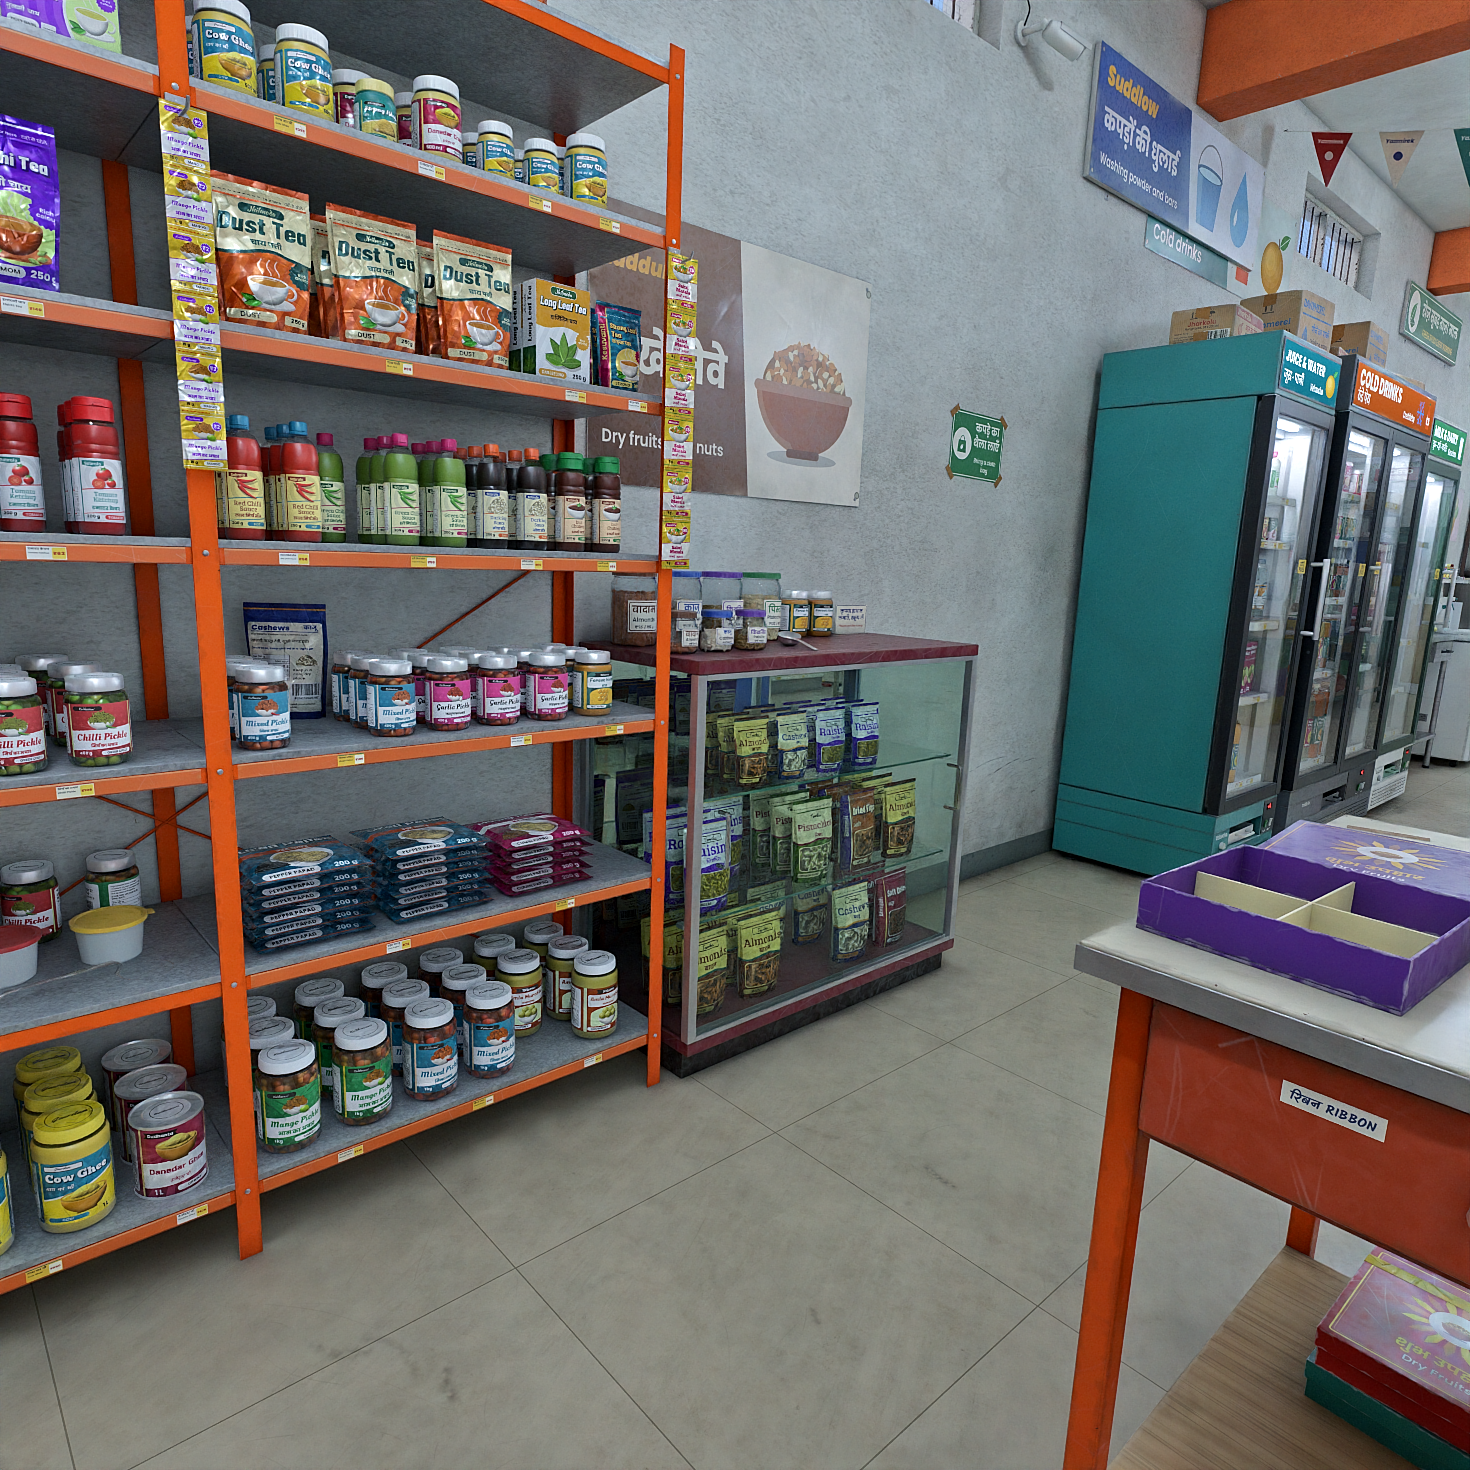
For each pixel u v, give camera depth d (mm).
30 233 1201
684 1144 1918
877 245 2728
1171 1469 1039
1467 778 5780
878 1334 1465
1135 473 3500
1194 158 3802
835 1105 2074
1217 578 3324
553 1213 1705
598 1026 2028
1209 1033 784
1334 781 4215
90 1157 1416
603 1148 1895
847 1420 1316
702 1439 1280
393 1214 1687
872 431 2842
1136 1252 1661
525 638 2180
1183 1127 808
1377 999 733
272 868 1562
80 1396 1310
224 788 1431
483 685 1744
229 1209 1685
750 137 2370
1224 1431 1087
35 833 1617
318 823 1934
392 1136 1717
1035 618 3619
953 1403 1349
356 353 1457
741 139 2352
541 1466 1234
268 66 1421
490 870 1892
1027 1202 1781
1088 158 3324
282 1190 1739
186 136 1239
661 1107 2043
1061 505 3610
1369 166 5089
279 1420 1285
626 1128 1964
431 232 1822
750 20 2313
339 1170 1800
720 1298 1524
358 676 1658
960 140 2891
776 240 2478
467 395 1840
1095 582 3654
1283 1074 744
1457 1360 1073
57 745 1468
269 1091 1593
